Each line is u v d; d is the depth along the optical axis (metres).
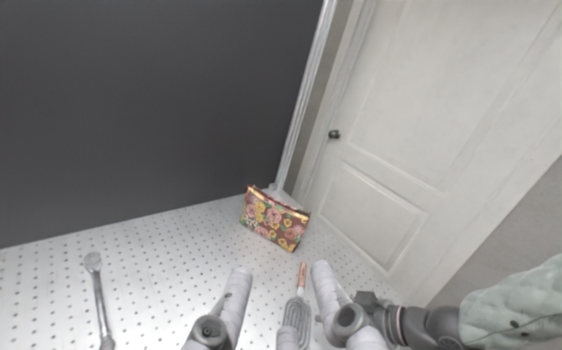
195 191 0.795
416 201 1.256
